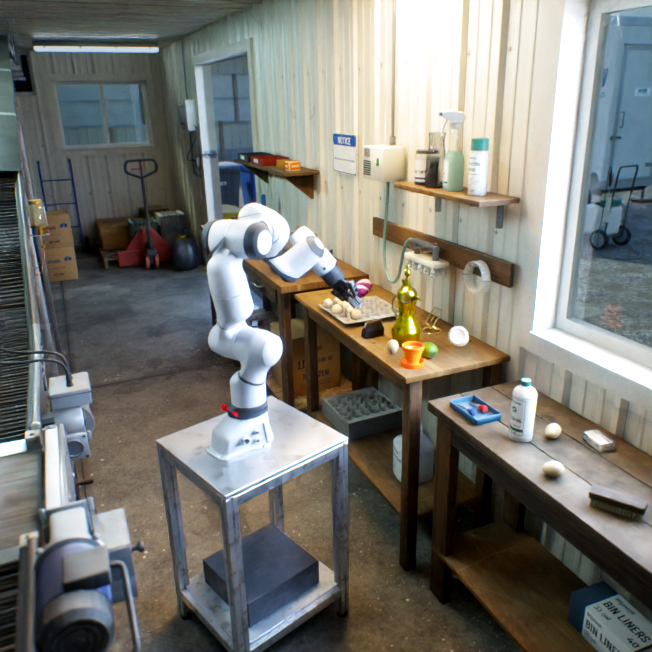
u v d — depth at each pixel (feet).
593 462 5.735
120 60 24.968
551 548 7.515
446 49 7.873
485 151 6.945
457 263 8.151
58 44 21.134
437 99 8.204
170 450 6.461
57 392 6.138
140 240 23.158
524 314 7.180
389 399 10.963
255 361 6.042
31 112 24.310
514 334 7.525
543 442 6.083
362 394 10.350
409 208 9.325
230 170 27.749
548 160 6.445
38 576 3.859
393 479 8.718
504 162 7.201
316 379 10.486
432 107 8.359
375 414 9.785
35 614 3.617
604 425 6.419
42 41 21.089
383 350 7.782
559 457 5.826
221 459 6.239
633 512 4.946
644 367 6.087
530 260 6.942
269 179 15.192
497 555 7.329
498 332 7.808
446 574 7.435
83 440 6.222
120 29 17.985
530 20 6.477
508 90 6.949
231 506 5.807
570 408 6.839
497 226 7.291
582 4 6.007
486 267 7.596
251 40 14.687
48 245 21.330
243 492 5.845
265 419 6.447
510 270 7.203
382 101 9.561
